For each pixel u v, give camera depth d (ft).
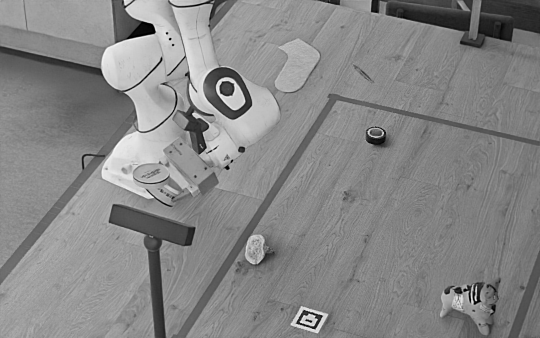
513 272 8.823
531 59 11.084
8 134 14.965
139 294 8.609
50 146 14.779
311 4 11.813
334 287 8.688
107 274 8.768
